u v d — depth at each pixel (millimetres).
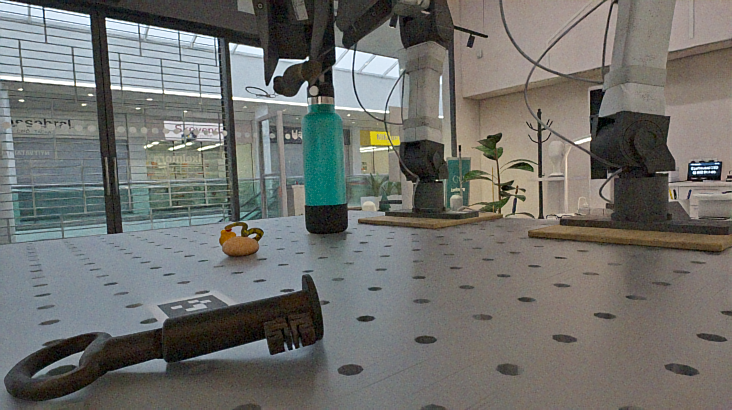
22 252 660
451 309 285
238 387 188
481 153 5975
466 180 3352
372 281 374
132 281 416
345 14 515
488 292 323
